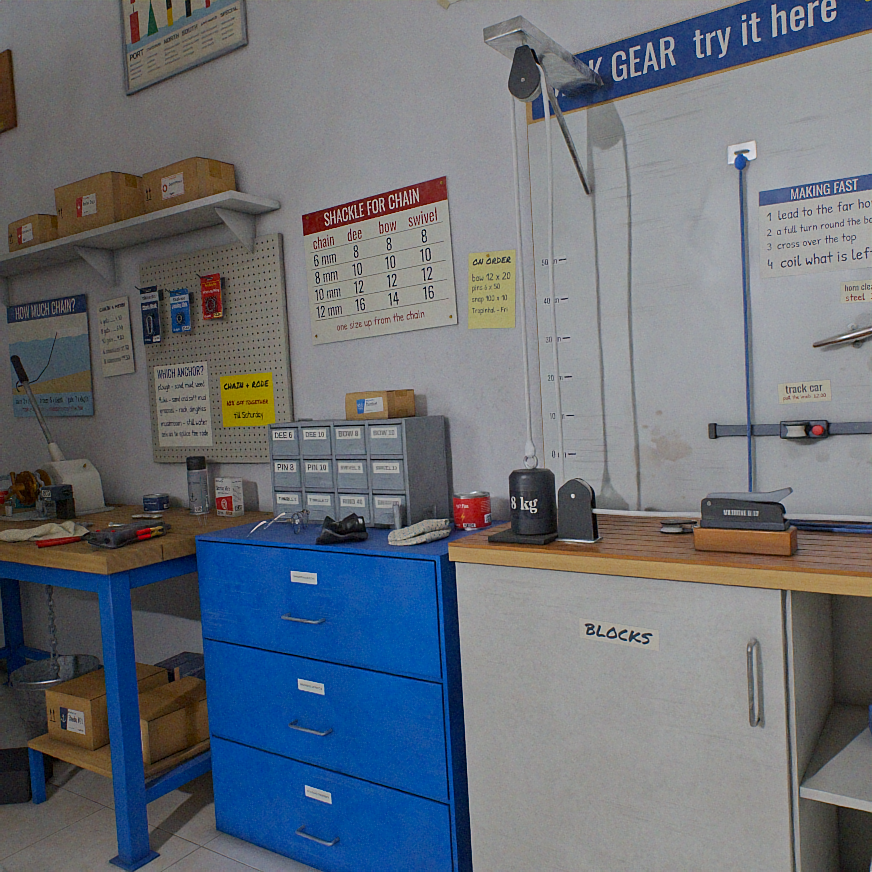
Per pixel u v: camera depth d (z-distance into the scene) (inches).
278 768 83.59
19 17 133.80
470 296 87.98
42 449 139.35
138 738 84.83
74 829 92.29
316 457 90.96
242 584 84.70
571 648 62.63
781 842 54.66
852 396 66.24
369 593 74.80
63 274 131.92
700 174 71.86
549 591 63.36
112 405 126.86
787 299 68.52
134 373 123.05
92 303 127.93
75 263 129.78
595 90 76.70
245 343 107.29
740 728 55.67
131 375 123.52
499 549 64.78
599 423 79.03
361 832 77.56
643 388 76.25
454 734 71.45
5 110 136.97
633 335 76.43
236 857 84.66
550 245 64.83
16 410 142.46
